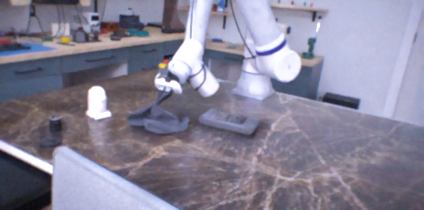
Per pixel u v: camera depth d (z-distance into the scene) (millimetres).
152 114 1387
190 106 1612
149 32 2940
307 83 3067
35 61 1789
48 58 1854
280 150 1233
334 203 937
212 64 3565
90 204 736
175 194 912
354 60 3313
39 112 1378
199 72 1479
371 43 3205
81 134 1216
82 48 2014
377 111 3331
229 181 999
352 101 3221
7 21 2231
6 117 1301
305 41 3487
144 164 1051
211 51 3446
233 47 3457
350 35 3274
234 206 884
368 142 1378
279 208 893
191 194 919
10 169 1807
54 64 1896
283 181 1026
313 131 1442
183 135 1285
